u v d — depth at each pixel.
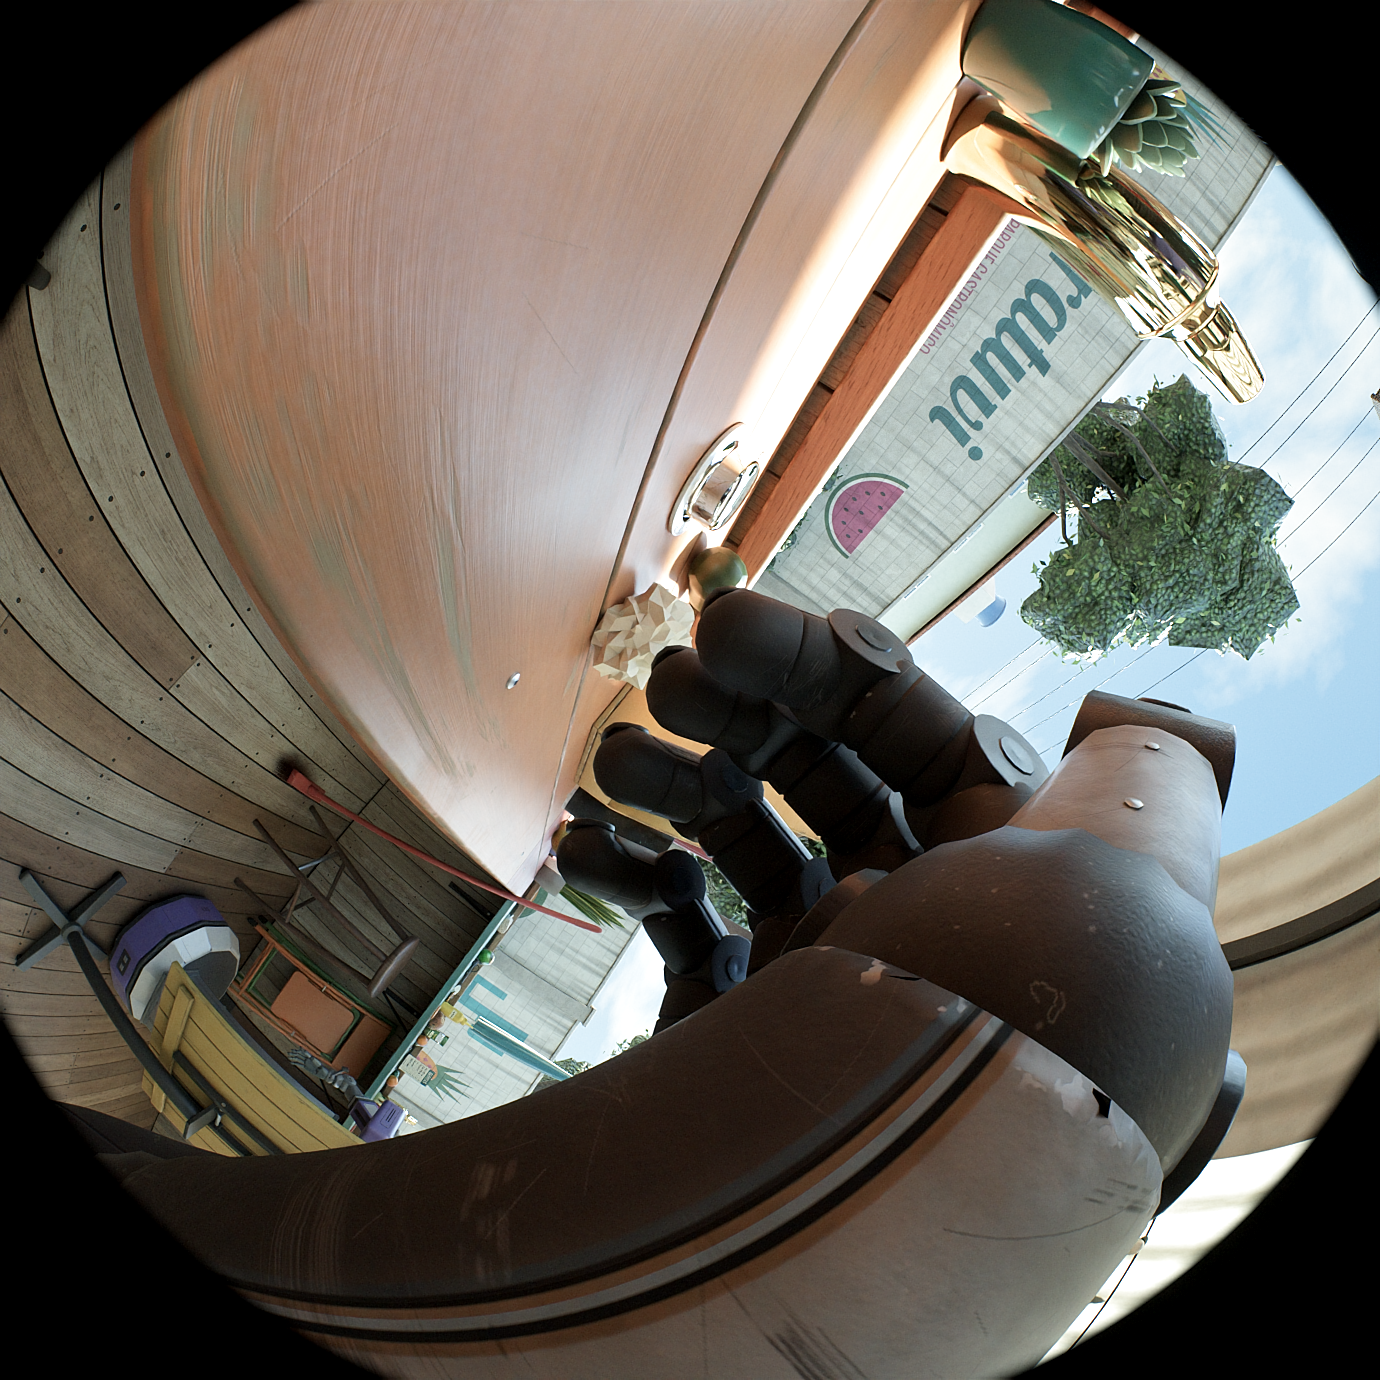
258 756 1.032
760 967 0.110
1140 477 5.147
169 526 0.460
